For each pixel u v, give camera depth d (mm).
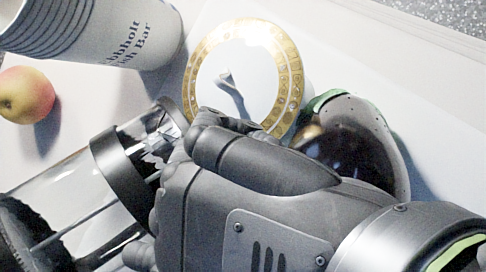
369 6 488
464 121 443
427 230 158
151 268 260
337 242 180
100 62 508
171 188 210
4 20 480
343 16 493
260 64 427
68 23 436
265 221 191
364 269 157
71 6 429
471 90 442
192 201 205
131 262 264
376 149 369
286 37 427
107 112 606
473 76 442
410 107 462
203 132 208
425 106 456
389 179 360
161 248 220
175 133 447
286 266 186
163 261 221
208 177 205
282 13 520
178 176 211
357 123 388
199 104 451
